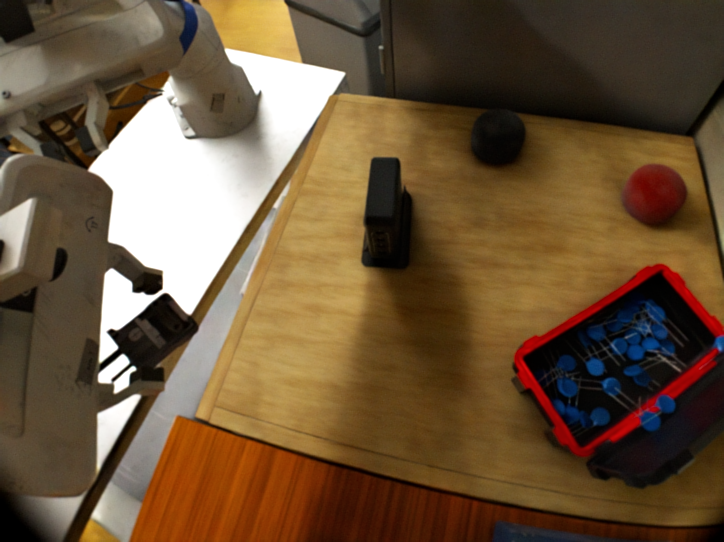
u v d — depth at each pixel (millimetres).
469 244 510
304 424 411
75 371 208
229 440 407
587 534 335
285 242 532
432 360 438
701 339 414
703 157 572
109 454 514
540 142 590
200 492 380
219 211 721
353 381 432
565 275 478
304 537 354
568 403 400
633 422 353
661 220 487
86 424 199
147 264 673
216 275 657
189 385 989
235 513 368
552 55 553
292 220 550
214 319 1081
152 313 289
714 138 548
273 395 429
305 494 375
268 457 396
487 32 549
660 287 448
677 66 513
